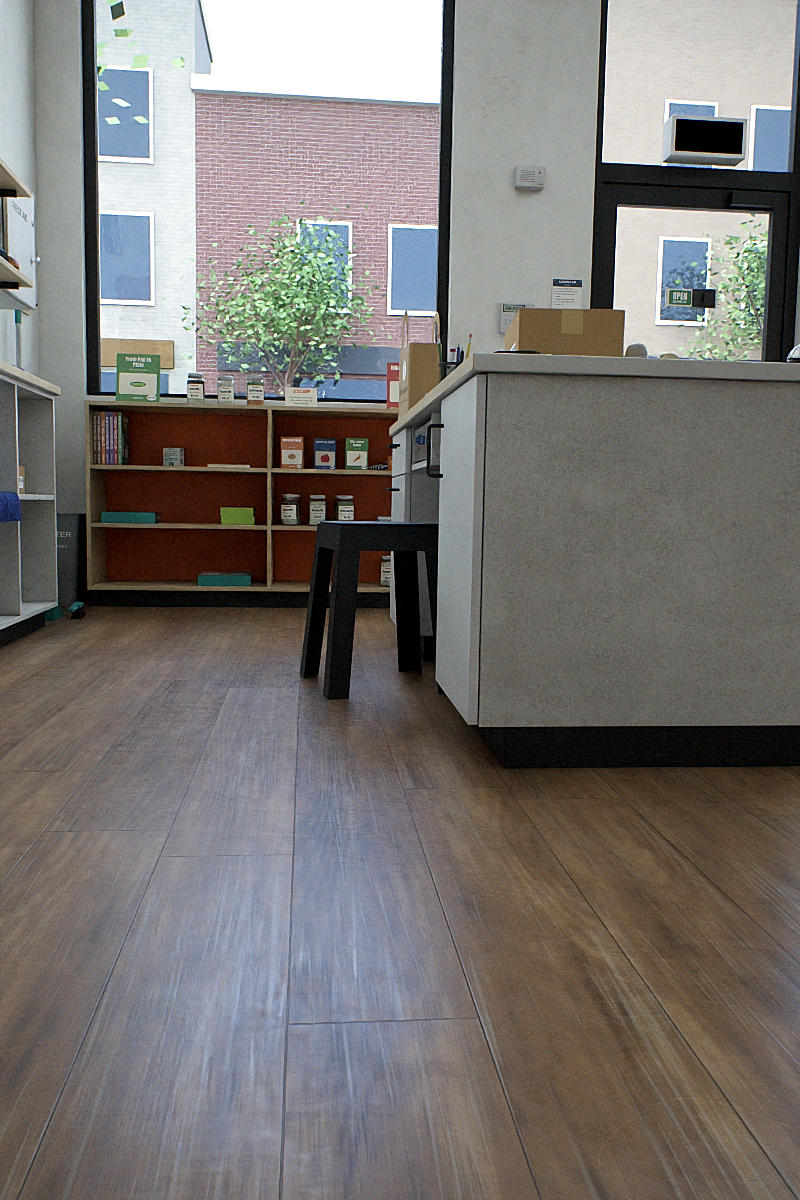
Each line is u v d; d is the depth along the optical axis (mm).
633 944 1087
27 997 948
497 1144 743
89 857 1321
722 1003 961
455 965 1030
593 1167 719
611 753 1821
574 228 4727
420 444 2594
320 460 4547
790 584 1820
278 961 1032
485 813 1540
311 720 2174
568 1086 818
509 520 1755
